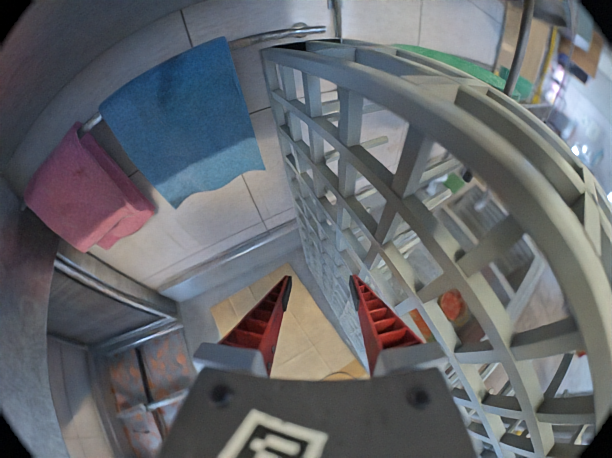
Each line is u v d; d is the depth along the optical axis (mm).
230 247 482
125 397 375
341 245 207
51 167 96
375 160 98
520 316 942
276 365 412
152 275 411
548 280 994
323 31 164
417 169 70
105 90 123
